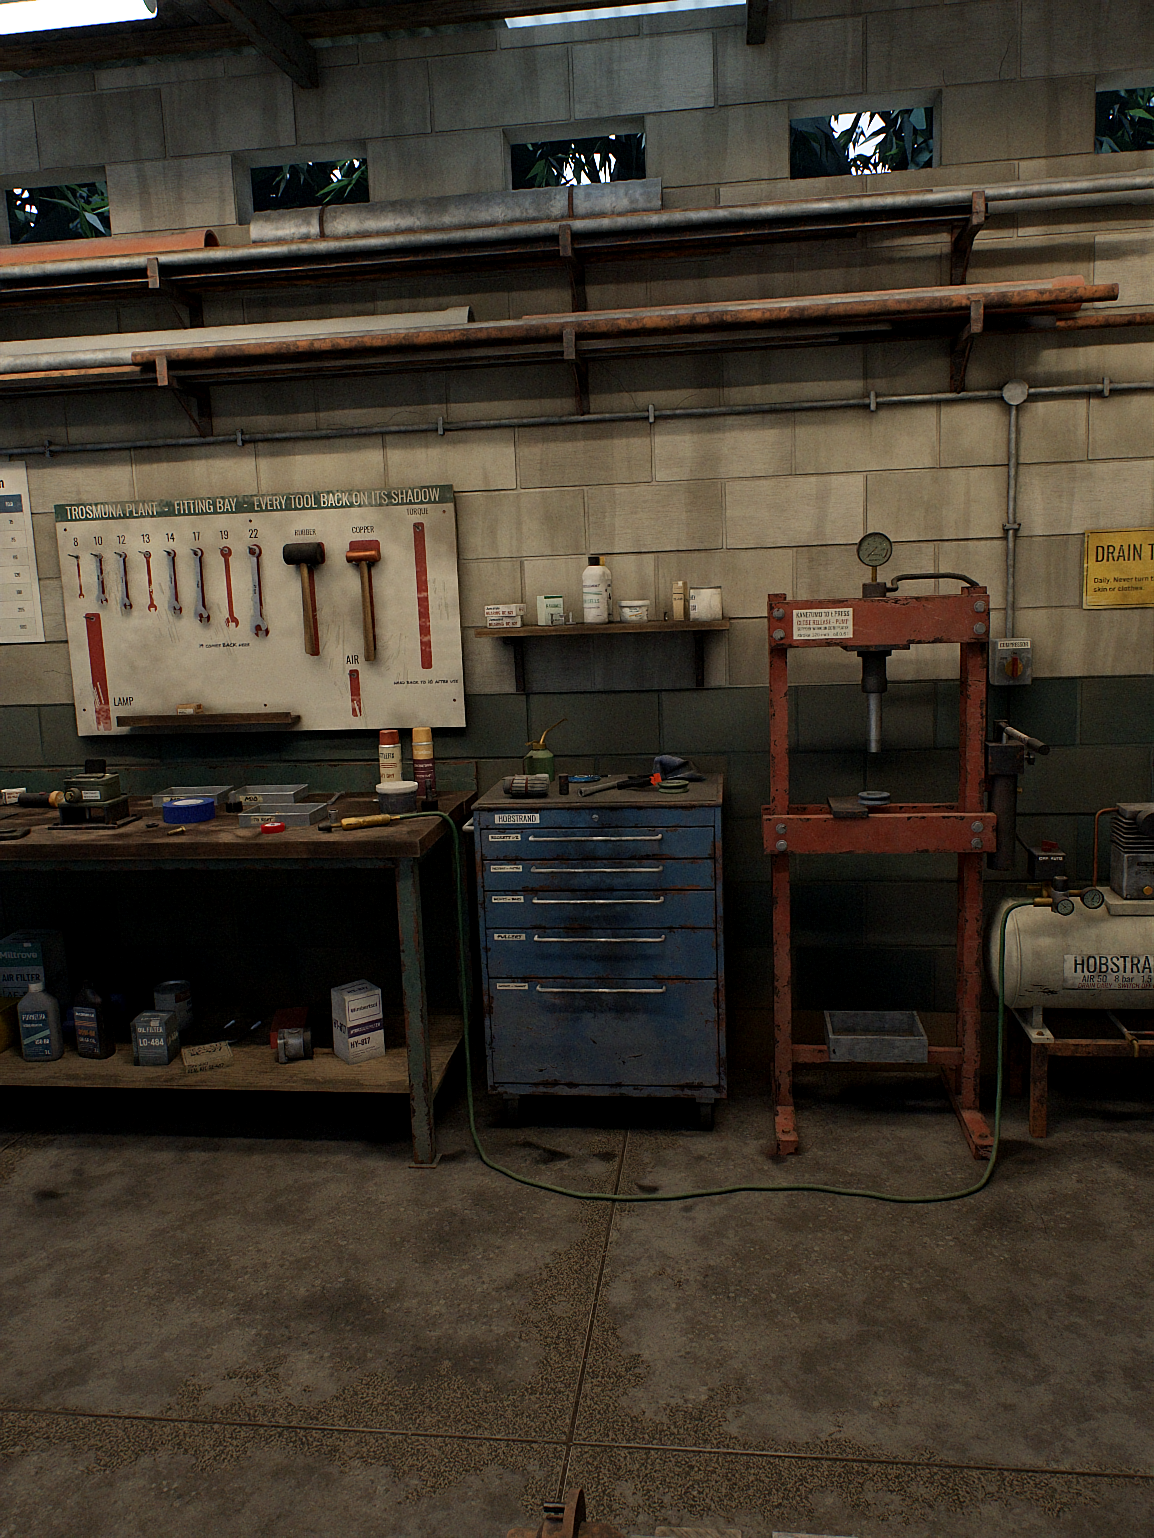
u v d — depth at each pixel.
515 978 3.171
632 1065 3.162
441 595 3.477
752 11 2.935
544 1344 2.353
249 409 3.501
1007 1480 1.957
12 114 3.451
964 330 3.045
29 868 3.113
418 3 3.140
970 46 3.097
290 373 3.327
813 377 3.281
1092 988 3.043
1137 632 3.278
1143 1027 3.453
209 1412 2.196
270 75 3.343
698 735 3.486
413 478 3.468
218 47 3.257
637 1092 3.177
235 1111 3.471
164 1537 1.908
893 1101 3.367
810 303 3.070
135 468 3.575
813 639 3.016
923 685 3.377
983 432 3.246
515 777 3.153
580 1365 2.287
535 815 3.089
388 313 3.403
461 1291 2.541
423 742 3.463
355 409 3.460
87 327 3.524
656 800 3.057
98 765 3.564
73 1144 3.301
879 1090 3.441
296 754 3.653
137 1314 2.505
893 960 3.519
